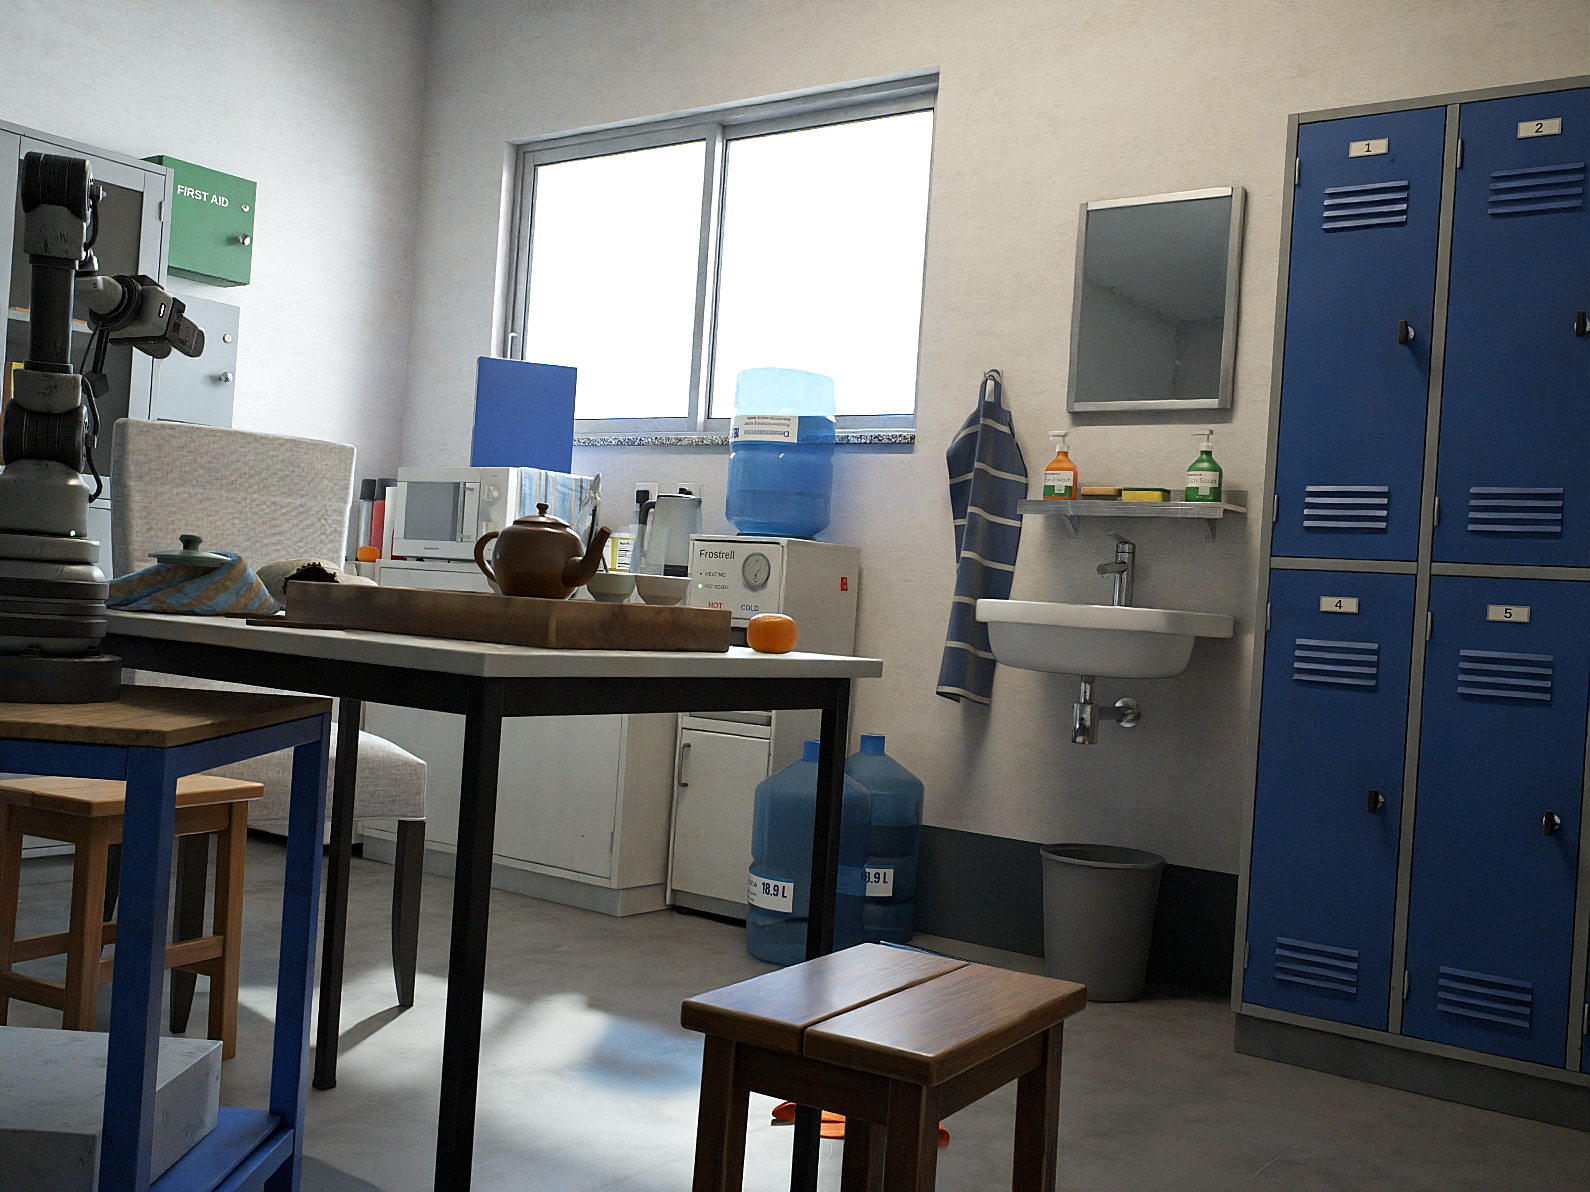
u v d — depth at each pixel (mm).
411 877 2939
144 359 3952
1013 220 3868
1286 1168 2371
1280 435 2988
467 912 1437
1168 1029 3147
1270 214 3486
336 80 4910
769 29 4346
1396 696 2842
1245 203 3521
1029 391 3821
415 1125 2307
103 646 1817
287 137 4778
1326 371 2942
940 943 3823
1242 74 3538
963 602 3765
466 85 5074
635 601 3870
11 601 1597
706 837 3904
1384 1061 2846
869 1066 1273
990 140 3916
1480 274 2788
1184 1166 2350
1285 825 2950
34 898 3657
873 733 3881
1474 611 2770
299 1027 1878
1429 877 2795
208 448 3133
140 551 3053
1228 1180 2302
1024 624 3360
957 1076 1338
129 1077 1414
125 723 1454
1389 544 2861
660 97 4574
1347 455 2912
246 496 3181
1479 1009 2737
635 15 4647
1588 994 2638
